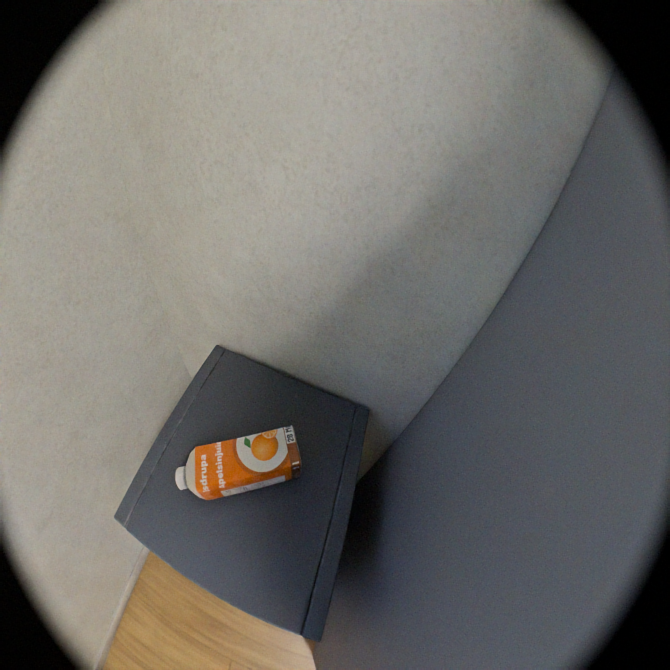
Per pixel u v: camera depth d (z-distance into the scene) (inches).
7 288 6.82
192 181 12.68
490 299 12.09
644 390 2.99
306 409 20.35
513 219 9.11
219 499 14.63
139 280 18.74
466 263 11.38
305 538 14.33
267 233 13.90
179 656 18.60
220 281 17.71
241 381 20.68
